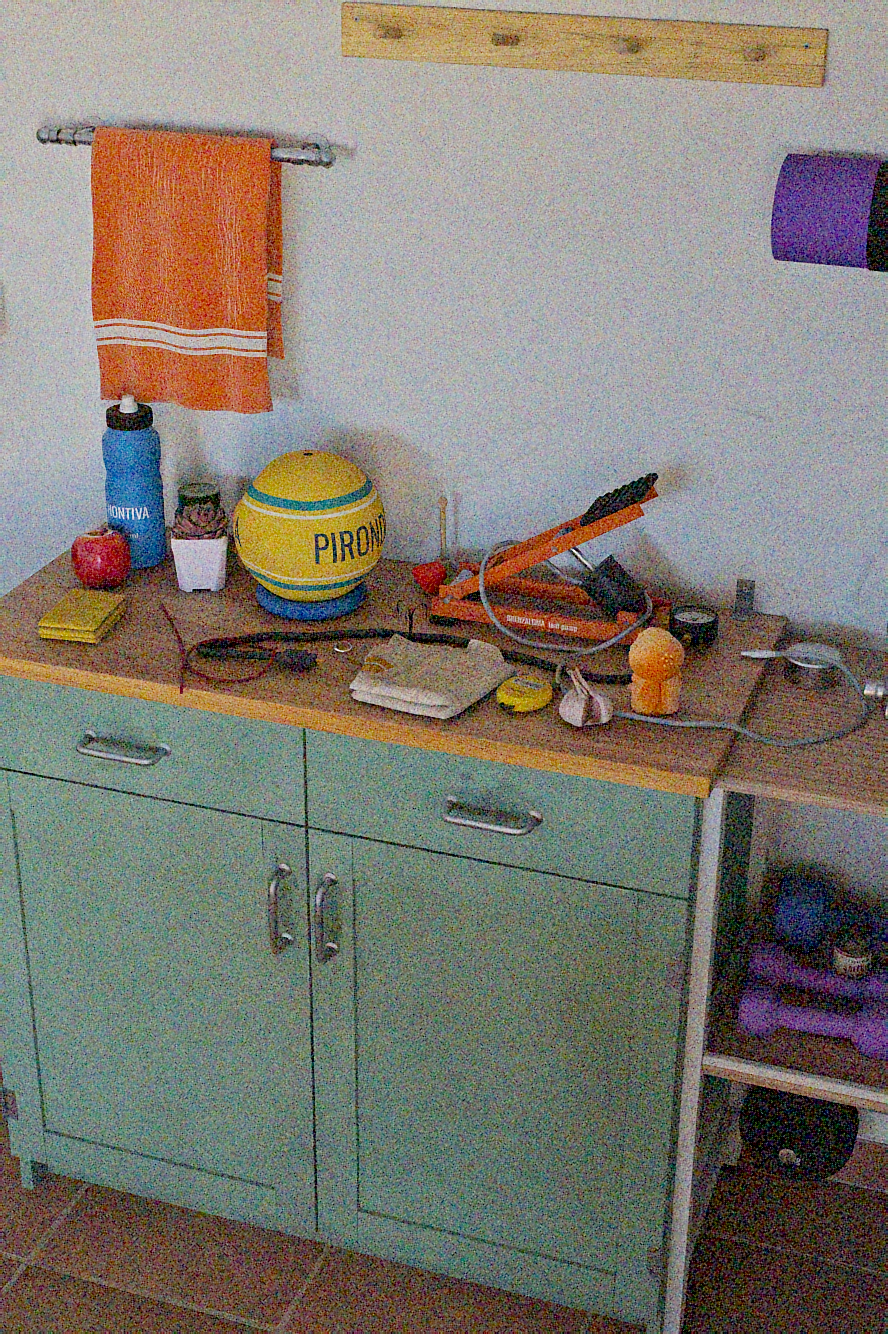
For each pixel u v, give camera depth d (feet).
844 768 6.953
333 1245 8.577
